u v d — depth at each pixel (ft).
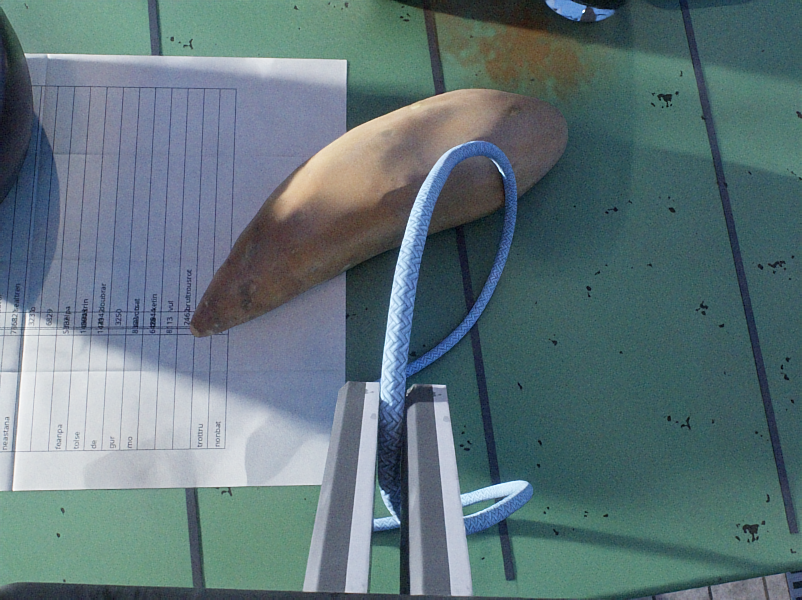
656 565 0.887
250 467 0.870
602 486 0.898
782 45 1.024
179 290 0.900
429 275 0.928
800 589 3.254
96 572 0.837
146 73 0.945
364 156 0.767
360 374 0.900
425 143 0.773
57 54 0.940
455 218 0.840
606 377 0.922
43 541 0.839
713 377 0.933
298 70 0.961
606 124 0.982
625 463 0.905
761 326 0.950
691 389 0.928
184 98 0.943
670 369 0.930
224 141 0.937
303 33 0.972
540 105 0.843
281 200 0.791
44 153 0.917
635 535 0.891
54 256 0.895
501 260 0.893
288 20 0.974
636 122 0.986
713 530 0.899
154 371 0.880
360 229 0.784
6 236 0.895
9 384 0.865
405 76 0.972
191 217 0.917
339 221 0.773
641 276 0.949
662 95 0.996
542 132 0.832
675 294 0.948
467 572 0.268
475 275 0.932
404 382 0.400
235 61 0.957
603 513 0.893
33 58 0.937
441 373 0.907
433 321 0.918
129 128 0.930
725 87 1.006
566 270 0.943
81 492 0.851
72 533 0.843
